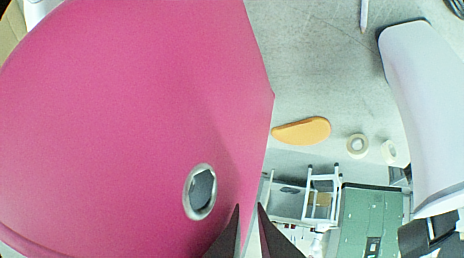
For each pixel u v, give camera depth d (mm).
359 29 152
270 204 3084
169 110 85
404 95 107
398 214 1982
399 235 145
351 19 146
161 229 76
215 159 128
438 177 52
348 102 269
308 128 361
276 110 352
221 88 133
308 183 2202
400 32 104
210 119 121
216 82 126
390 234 1851
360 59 189
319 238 1829
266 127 252
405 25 99
